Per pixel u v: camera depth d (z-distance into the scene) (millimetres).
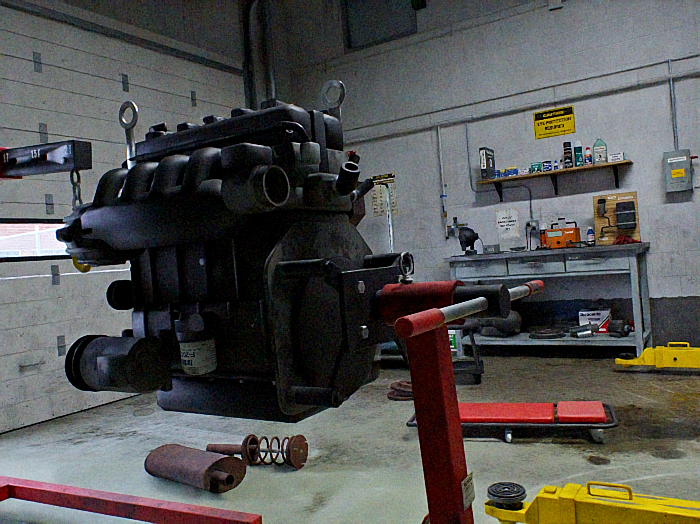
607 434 2988
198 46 5809
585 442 2898
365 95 6484
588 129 5300
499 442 3002
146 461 2821
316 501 2455
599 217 5098
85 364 1217
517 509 1987
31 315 4205
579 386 4003
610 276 5260
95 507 2261
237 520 1954
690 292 4940
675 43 4913
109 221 1131
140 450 3369
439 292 1038
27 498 2445
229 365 1169
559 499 1880
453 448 1054
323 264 1016
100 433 3809
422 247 6209
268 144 1150
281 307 1067
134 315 1313
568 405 3121
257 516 1969
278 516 2340
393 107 6311
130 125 1329
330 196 1131
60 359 4361
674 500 1793
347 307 1043
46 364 4271
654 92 5011
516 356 5251
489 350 5663
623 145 5156
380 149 6417
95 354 1209
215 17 6032
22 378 4123
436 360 1049
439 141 5996
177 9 5615
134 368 1161
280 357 1056
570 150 5233
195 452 2753
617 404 3503
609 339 4749
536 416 3006
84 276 4565
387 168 6383
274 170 1000
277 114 1124
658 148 5015
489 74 5749
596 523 1830
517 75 5608
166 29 5488
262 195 963
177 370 1266
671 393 3644
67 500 2332
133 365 1159
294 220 1121
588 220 5335
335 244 1224
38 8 4347
